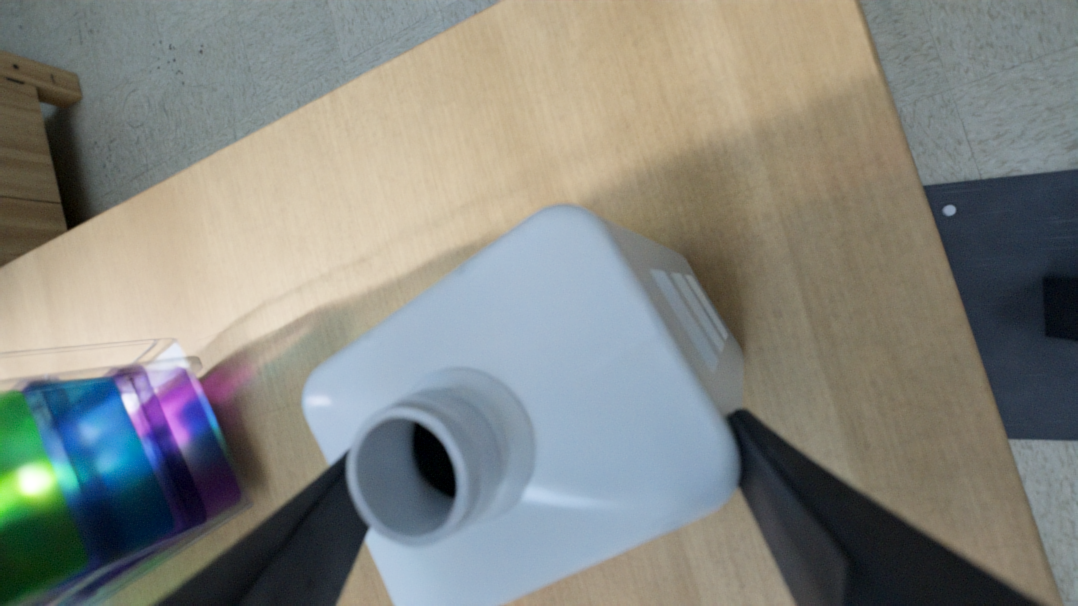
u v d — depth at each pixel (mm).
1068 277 861
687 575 283
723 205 271
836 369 256
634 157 286
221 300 391
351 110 347
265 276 376
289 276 369
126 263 425
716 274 274
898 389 248
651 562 289
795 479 88
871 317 251
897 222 246
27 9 1897
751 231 267
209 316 396
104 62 1767
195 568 408
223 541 397
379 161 341
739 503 273
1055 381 934
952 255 979
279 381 375
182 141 1656
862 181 250
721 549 277
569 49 297
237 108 1575
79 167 1826
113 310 432
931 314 243
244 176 380
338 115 351
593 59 292
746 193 268
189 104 1641
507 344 110
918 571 64
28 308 470
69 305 450
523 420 106
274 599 80
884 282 248
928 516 245
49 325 460
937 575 63
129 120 1734
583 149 295
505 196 312
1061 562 948
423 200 331
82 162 1820
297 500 98
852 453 255
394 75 336
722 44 269
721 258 273
